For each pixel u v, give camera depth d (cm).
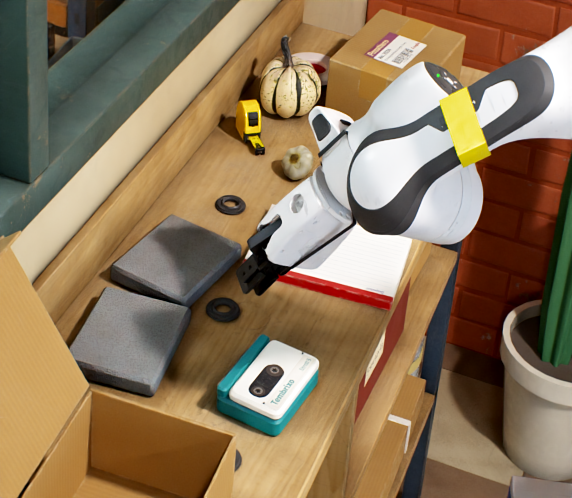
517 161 298.4
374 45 216.0
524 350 286.2
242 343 167.2
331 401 159.9
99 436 144.5
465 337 323.8
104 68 178.1
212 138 206.8
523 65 134.6
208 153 203.1
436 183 140.0
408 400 249.7
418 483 272.2
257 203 193.2
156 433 141.7
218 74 207.9
